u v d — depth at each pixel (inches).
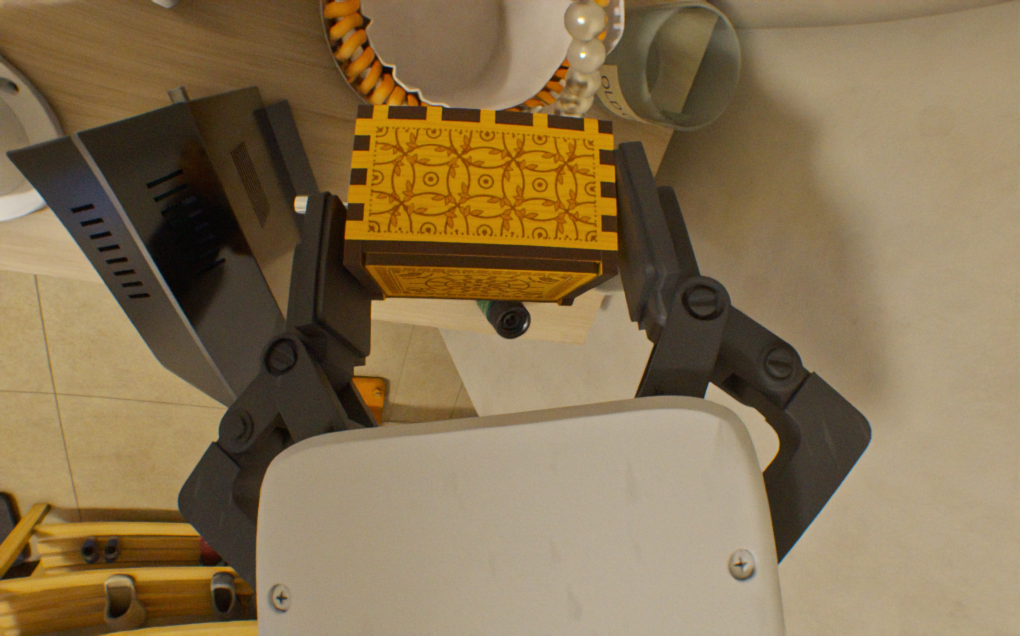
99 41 10.00
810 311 13.75
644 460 3.10
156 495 53.57
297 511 3.25
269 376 4.03
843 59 13.10
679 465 3.06
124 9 9.87
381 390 55.78
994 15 10.06
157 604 49.76
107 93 10.54
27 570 50.97
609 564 2.81
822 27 13.78
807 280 13.94
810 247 13.93
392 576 2.94
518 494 3.09
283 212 9.91
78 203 5.11
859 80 12.62
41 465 46.21
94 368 43.23
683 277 4.11
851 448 3.44
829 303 13.18
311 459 3.43
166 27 10.31
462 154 4.33
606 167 4.50
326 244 4.42
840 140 13.11
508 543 2.94
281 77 11.89
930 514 9.98
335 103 12.78
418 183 4.26
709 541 2.82
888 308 11.52
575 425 3.29
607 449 3.17
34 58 9.78
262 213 7.92
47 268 11.96
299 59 11.82
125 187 5.01
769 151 15.58
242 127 8.11
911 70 11.37
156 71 10.69
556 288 5.25
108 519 52.80
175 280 5.78
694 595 2.68
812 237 13.88
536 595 2.77
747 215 16.34
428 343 56.34
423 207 4.25
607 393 22.57
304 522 3.21
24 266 11.73
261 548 3.21
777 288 14.96
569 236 4.39
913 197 11.13
